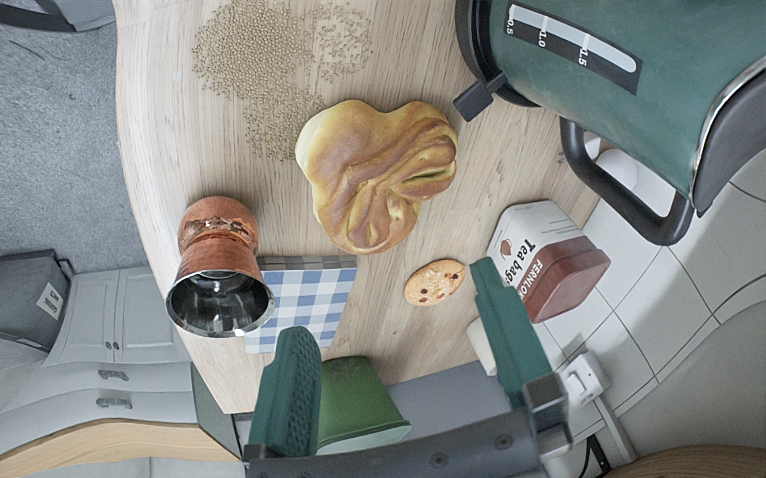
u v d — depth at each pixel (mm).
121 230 1182
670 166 148
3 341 756
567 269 351
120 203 1109
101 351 948
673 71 114
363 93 272
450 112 313
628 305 462
